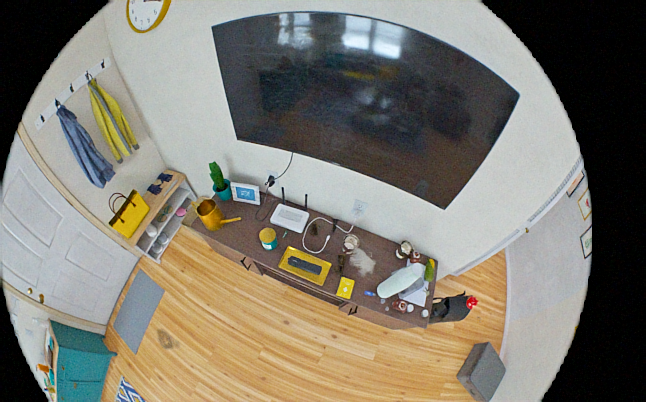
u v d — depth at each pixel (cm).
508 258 139.2
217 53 44.0
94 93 48.7
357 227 108.1
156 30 35.7
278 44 37.7
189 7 27.3
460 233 72.3
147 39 39.8
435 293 137.6
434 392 93.6
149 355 113.8
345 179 84.7
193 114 85.0
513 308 103.3
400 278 68.0
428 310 82.8
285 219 107.3
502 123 23.8
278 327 132.3
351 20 25.0
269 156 93.4
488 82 18.5
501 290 127.4
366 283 92.4
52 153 40.6
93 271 103.5
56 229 60.7
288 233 107.1
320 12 25.3
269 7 29.4
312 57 38.9
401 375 107.6
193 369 113.1
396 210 84.7
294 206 115.8
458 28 13.4
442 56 22.0
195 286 147.1
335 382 110.5
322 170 86.5
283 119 63.1
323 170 86.3
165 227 168.2
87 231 92.1
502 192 43.1
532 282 84.4
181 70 59.3
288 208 110.9
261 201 118.2
